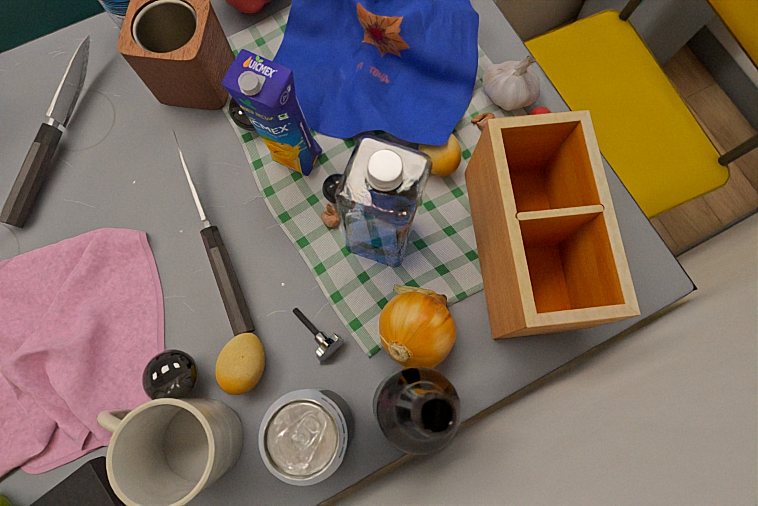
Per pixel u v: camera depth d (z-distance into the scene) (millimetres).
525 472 264
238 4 548
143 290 490
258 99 370
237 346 440
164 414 427
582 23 906
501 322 442
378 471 500
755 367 237
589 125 420
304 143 459
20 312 484
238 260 501
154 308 486
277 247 505
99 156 531
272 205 516
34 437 451
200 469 443
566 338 482
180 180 524
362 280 495
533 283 486
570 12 1408
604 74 859
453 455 393
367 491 433
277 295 492
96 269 485
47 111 545
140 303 487
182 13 495
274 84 371
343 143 536
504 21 581
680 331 395
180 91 514
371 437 457
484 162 443
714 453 177
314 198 519
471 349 479
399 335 421
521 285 382
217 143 536
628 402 288
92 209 515
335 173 503
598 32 888
